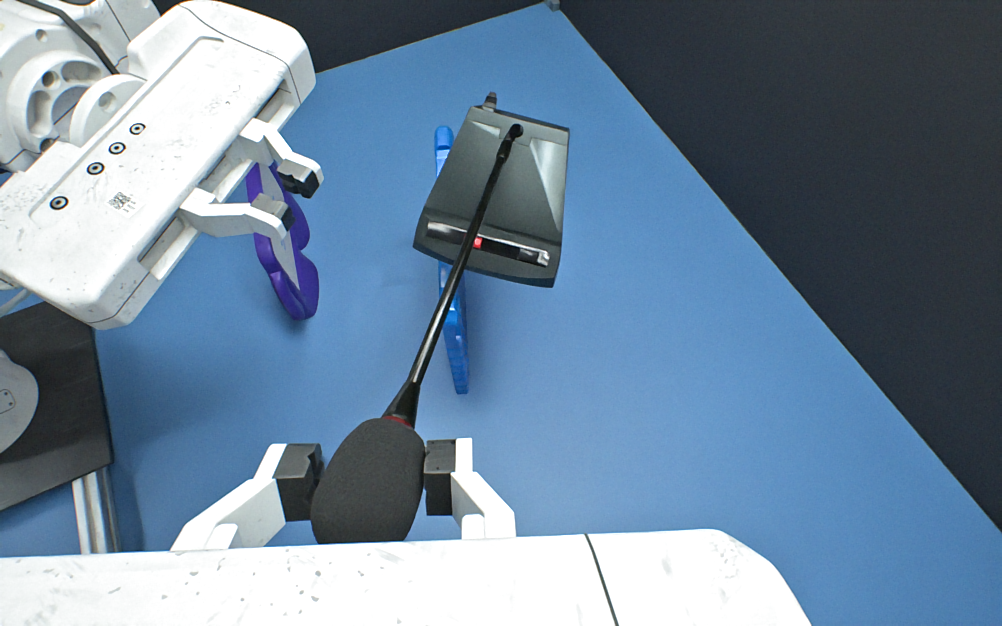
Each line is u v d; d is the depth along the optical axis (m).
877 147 0.648
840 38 0.636
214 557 0.120
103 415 0.729
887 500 0.720
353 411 0.770
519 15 1.172
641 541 0.125
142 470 0.731
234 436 0.753
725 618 0.108
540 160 0.452
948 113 0.563
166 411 0.768
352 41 1.063
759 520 0.707
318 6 0.977
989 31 0.503
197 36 0.310
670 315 0.843
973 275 0.606
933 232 0.627
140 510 0.708
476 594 0.112
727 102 0.841
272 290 0.859
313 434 0.755
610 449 0.748
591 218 0.927
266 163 0.309
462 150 0.454
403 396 0.190
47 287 0.238
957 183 0.582
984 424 0.665
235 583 0.114
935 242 0.630
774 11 0.701
